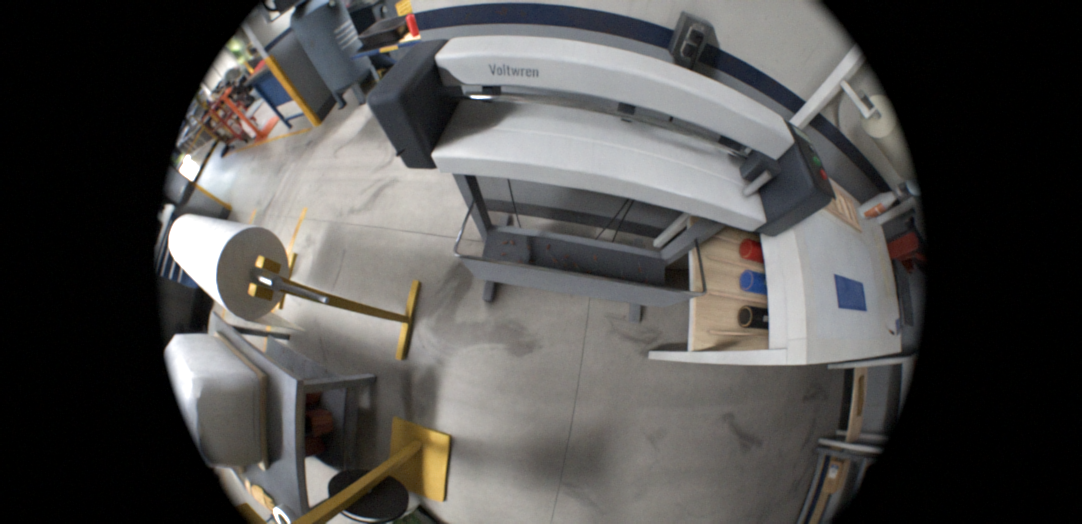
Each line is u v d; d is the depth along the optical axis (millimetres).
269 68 901
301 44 944
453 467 1011
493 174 469
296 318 1187
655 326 1260
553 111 466
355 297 1254
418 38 1092
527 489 990
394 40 1119
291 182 1518
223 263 284
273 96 1286
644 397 1148
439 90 383
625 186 438
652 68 318
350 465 812
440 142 436
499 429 1089
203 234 292
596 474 1021
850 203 479
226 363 411
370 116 1721
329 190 1478
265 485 373
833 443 788
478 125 450
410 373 1151
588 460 1047
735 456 1011
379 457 988
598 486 998
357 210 1424
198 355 308
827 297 375
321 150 1616
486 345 1213
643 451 1057
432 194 1461
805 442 973
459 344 1209
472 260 677
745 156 380
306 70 1253
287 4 511
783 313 439
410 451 886
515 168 443
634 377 1180
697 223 728
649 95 348
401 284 1289
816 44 199
